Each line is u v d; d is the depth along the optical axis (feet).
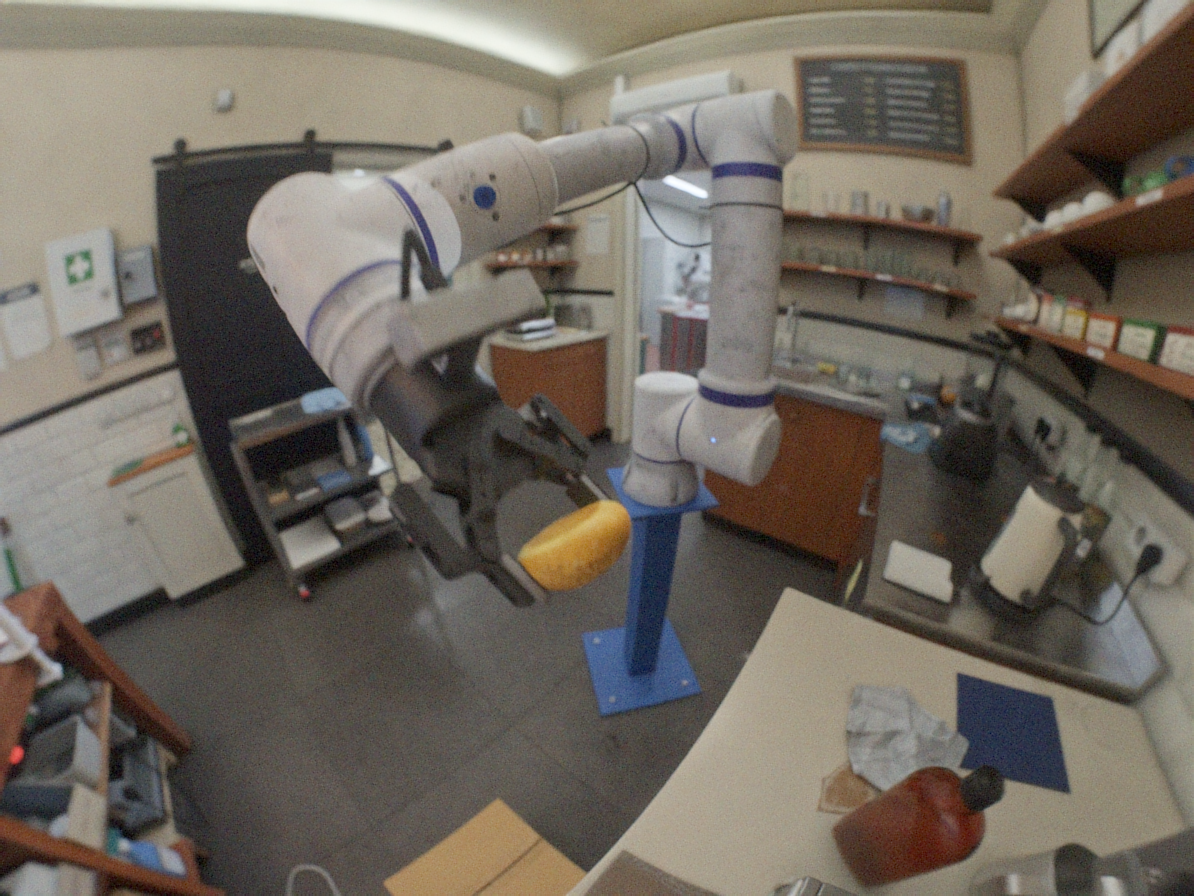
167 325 3.645
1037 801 0.486
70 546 2.616
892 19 2.804
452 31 4.967
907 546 1.975
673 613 5.143
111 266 2.508
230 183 3.622
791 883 0.522
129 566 3.523
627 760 3.223
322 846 1.903
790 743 1.129
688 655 4.468
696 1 4.156
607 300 9.062
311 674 3.794
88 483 2.898
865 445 4.677
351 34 3.753
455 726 3.513
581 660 4.456
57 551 2.410
